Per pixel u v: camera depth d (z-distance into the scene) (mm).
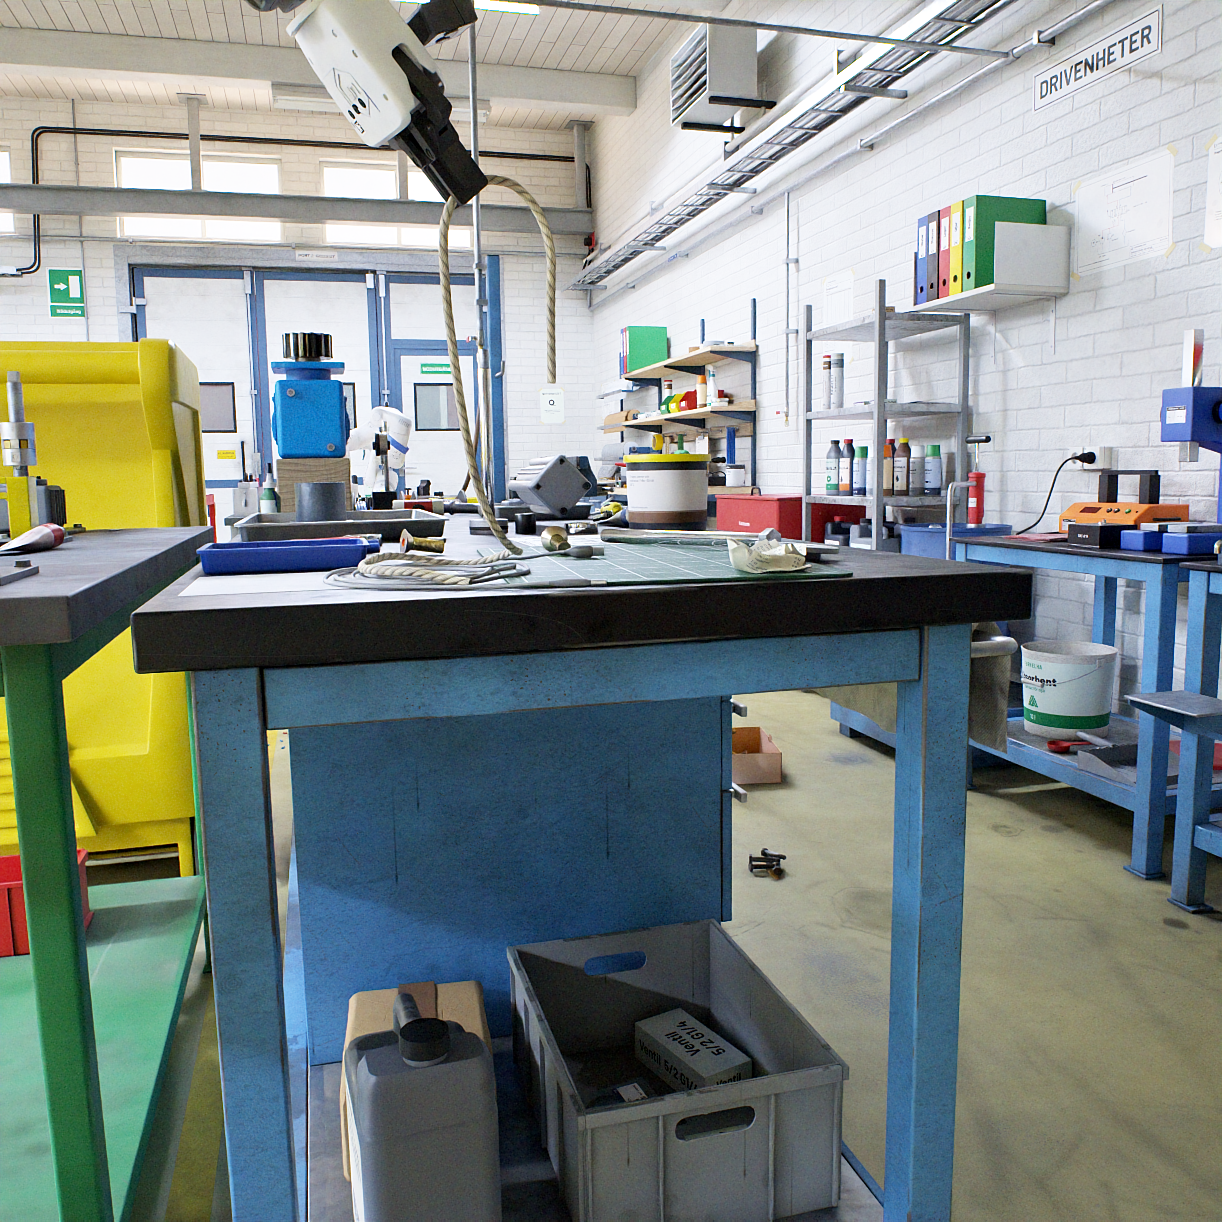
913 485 4269
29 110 8056
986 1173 1466
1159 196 3132
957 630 951
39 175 8130
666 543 1260
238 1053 818
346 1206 1149
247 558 1024
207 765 786
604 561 1061
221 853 797
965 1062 1748
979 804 3099
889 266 4631
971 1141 1538
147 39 6997
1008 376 3877
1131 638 3346
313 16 748
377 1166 943
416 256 8978
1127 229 3266
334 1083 1388
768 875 2585
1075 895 2424
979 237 3558
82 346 2267
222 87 7974
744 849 2766
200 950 2211
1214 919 2275
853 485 4298
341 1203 1154
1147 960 2093
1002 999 1954
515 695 851
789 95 5285
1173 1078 1683
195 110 8166
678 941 1471
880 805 3108
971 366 4093
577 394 9510
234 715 788
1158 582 2431
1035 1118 1589
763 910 2378
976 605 925
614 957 1533
